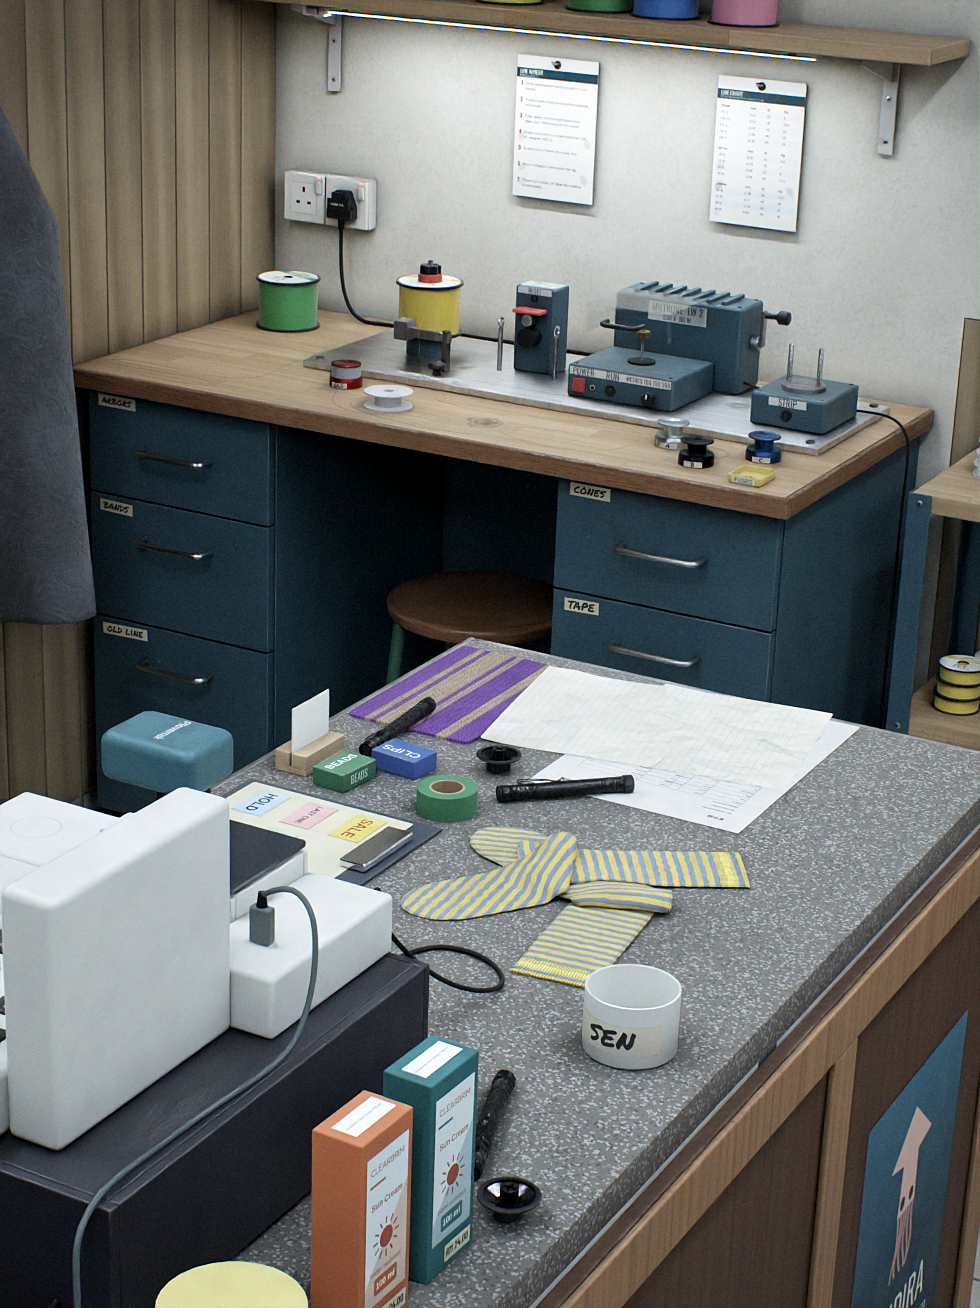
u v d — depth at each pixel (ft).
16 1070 4.749
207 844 5.010
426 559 14.236
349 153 14.007
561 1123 5.600
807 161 12.692
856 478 12.057
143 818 4.945
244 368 13.007
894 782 7.519
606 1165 5.441
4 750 13.123
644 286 12.852
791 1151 6.325
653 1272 5.590
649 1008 5.780
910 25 12.223
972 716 12.281
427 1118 4.862
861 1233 7.063
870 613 12.664
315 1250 4.760
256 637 12.927
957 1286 8.213
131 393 12.736
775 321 13.038
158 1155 4.779
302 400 12.431
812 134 12.637
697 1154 5.698
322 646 13.394
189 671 13.216
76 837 5.778
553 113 13.272
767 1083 6.007
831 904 6.711
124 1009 4.861
